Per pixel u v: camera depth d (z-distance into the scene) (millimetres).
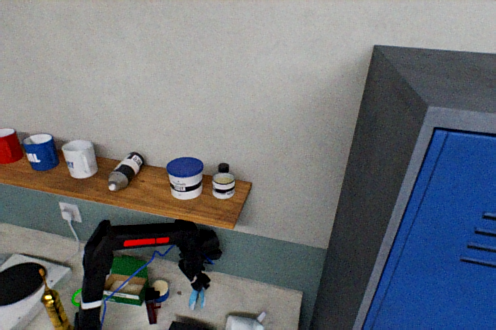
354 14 664
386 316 436
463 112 288
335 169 846
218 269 1154
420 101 318
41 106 993
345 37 689
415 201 343
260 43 739
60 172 933
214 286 1157
